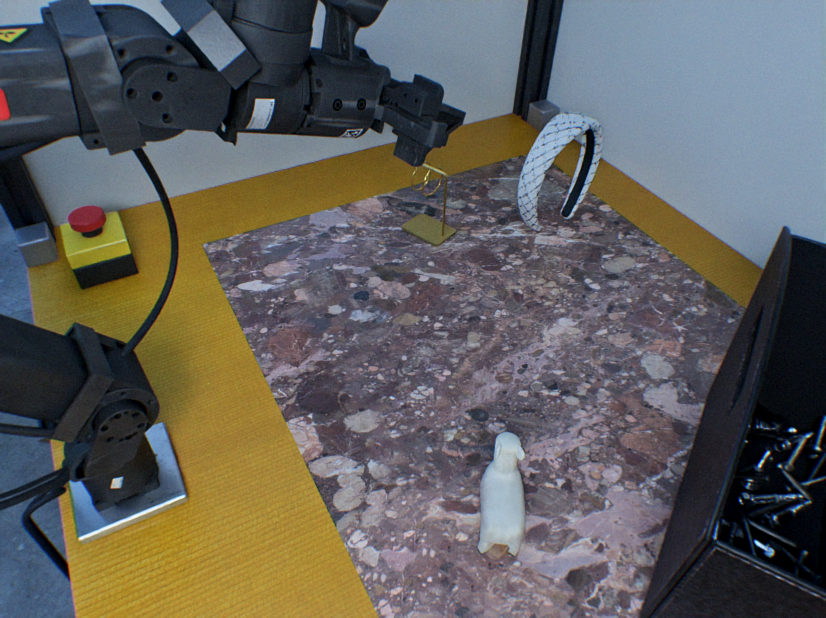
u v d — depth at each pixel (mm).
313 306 734
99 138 347
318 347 687
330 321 716
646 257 810
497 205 891
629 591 498
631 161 940
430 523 538
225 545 523
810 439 596
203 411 623
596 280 775
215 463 580
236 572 506
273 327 708
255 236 831
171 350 682
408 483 566
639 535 533
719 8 737
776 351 587
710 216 844
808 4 648
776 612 353
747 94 740
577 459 587
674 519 504
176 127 358
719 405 499
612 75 919
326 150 971
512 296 751
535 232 846
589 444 599
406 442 598
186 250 809
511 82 1059
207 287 758
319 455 587
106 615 480
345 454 588
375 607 487
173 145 851
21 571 1400
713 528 332
